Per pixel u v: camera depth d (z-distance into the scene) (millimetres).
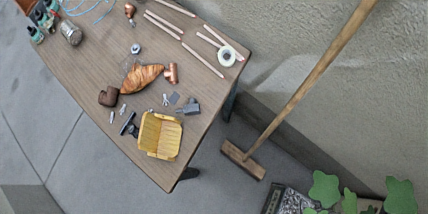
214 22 724
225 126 1452
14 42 1651
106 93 612
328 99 630
